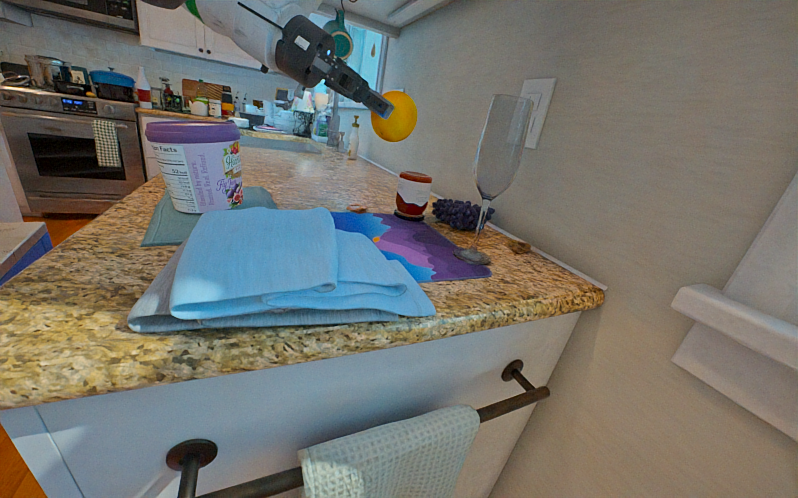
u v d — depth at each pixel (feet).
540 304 1.167
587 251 1.453
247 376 0.794
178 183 1.221
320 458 0.823
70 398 0.561
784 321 0.835
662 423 1.165
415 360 1.067
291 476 0.799
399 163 3.378
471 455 1.652
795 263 0.814
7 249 1.078
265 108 7.474
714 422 1.018
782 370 0.839
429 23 2.713
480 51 2.101
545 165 1.657
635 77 1.223
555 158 1.597
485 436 1.618
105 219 1.126
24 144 6.242
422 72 2.857
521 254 1.628
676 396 1.123
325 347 0.782
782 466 0.868
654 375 1.193
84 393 0.565
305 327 0.775
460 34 2.301
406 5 2.547
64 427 0.636
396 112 1.242
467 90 2.252
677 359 1.081
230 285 0.663
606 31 1.318
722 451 0.997
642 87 1.201
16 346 0.546
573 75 1.478
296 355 0.751
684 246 1.096
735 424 0.968
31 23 6.775
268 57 1.214
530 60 1.713
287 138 6.030
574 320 1.477
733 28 0.943
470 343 1.167
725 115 0.975
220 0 1.101
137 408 0.695
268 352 0.716
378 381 1.031
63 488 0.692
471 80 2.205
